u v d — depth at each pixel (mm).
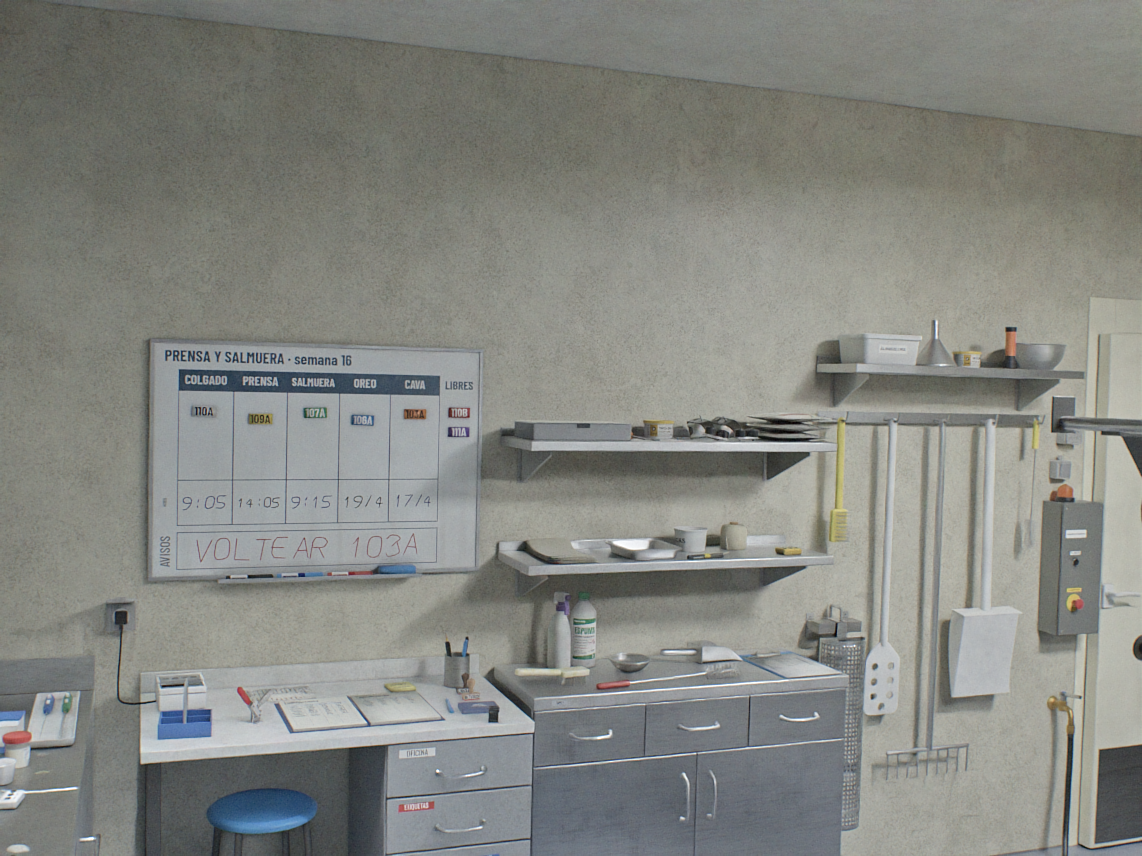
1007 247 4564
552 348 3941
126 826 3535
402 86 3734
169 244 3513
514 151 3869
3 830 2382
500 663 3921
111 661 3503
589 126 3955
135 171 3472
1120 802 4767
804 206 4248
